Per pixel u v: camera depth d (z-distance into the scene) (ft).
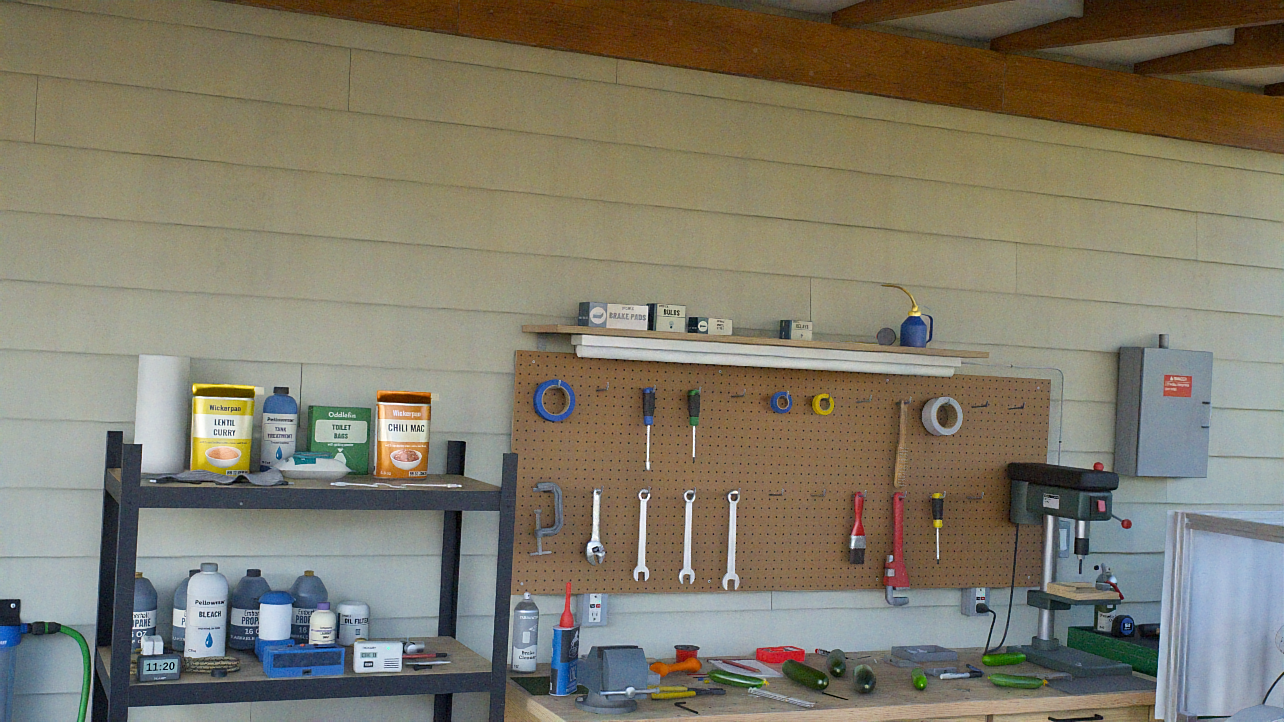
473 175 13.171
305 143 12.575
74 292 11.866
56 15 11.781
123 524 10.515
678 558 13.844
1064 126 15.834
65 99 11.810
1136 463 15.867
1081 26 14.041
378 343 12.854
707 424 13.945
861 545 14.456
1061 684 13.519
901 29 15.013
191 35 12.200
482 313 13.256
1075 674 14.011
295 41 12.549
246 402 11.512
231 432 11.418
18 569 11.727
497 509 11.654
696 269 14.113
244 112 12.380
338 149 12.688
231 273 12.339
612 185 13.719
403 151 12.921
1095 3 13.880
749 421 14.126
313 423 12.277
